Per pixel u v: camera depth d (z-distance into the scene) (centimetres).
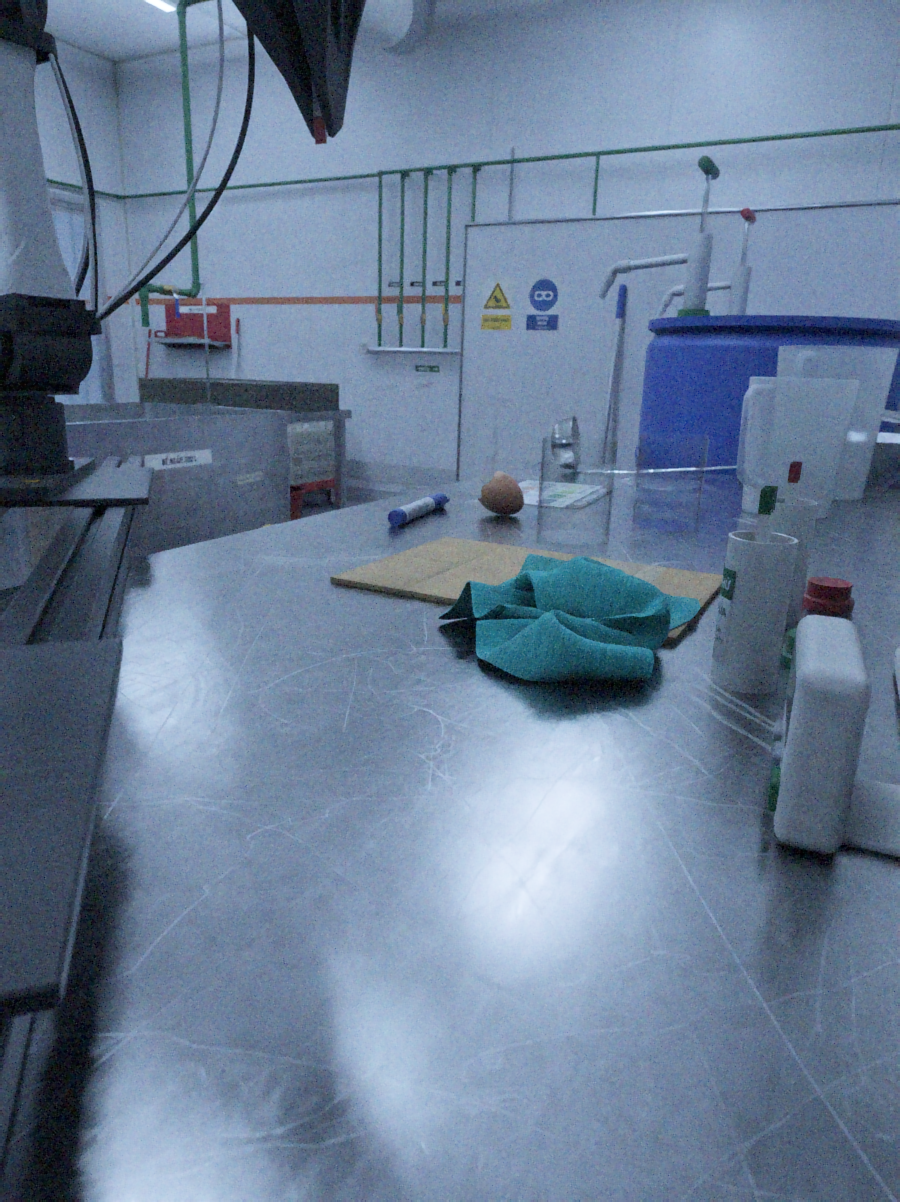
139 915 23.3
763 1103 17.9
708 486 116.0
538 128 502.3
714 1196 15.9
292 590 56.7
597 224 300.5
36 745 23.3
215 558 65.1
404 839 27.4
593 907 24.3
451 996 20.7
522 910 24.0
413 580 58.7
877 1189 16.1
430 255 554.8
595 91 482.2
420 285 563.1
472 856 26.6
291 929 22.9
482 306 328.6
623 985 21.2
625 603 45.9
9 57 60.7
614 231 298.3
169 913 23.4
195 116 617.0
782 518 51.4
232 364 655.7
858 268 265.7
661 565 67.6
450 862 26.2
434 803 29.7
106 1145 16.5
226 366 659.0
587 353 313.3
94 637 36.5
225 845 26.8
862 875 26.3
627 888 25.2
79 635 34.2
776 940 23.1
